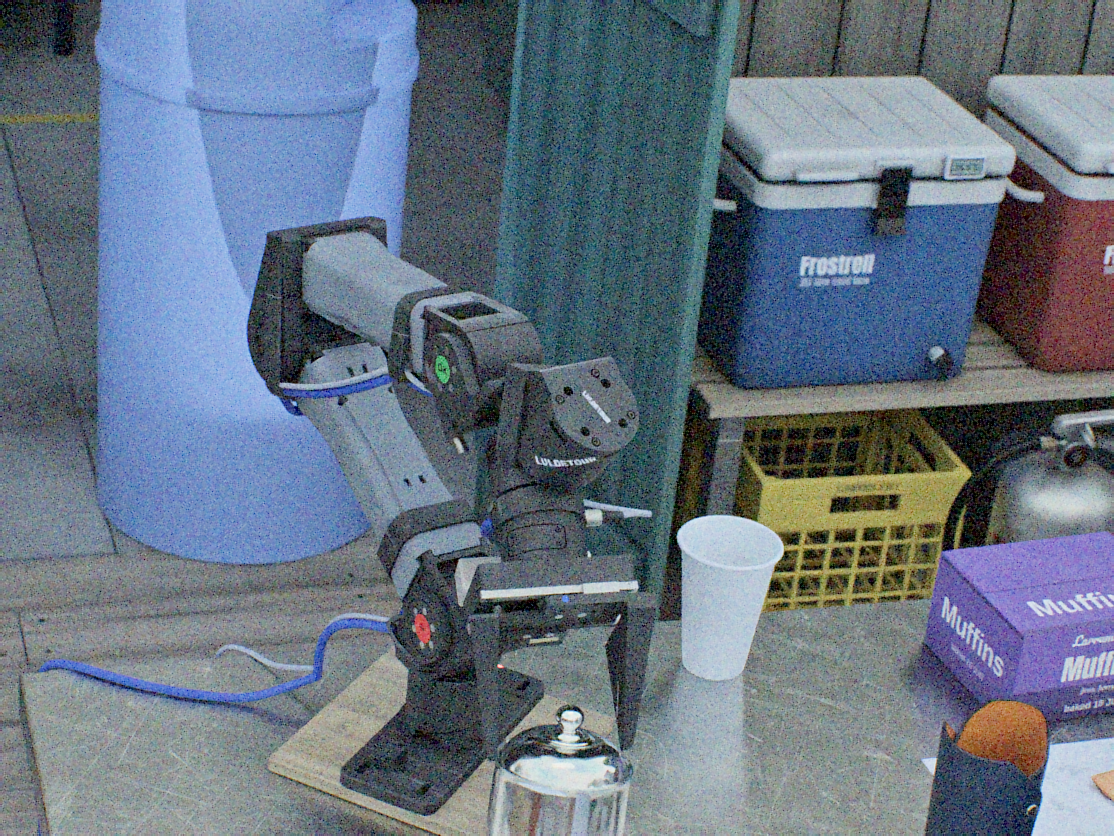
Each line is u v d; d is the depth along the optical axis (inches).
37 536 142.39
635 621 58.65
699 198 116.19
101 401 142.51
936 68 143.72
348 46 129.22
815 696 72.41
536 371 57.93
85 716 67.64
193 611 136.67
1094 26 145.73
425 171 203.01
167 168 131.07
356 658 71.78
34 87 212.32
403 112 135.80
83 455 151.99
